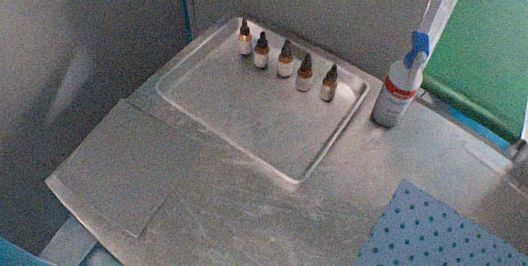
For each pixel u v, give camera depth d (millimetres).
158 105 756
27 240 895
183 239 602
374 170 695
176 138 711
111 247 582
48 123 813
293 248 605
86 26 782
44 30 671
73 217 1076
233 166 687
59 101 817
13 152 735
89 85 894
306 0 808
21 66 657
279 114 752
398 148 725
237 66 819
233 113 748
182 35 1165
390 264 588
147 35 1009
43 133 810
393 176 689
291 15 872
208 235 610
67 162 665
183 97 765
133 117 733
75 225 1104
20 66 654
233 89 782
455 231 623
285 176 639
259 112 752
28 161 796
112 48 906
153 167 673
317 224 631
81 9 740
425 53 560
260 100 769
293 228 625
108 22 843
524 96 804
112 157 679
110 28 861
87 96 907
